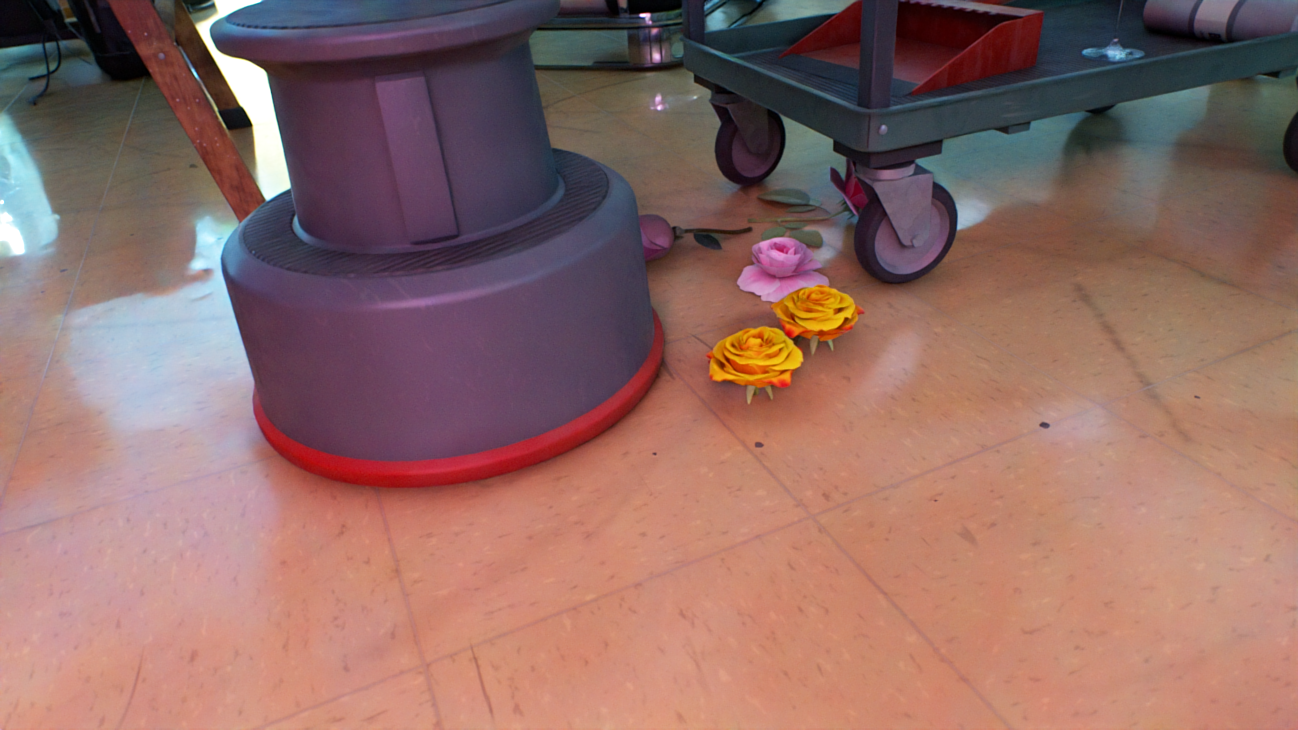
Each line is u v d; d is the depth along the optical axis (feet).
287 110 2.231
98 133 6.102
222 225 4.322
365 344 2.184
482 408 2.308
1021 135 4.700
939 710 1.694
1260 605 1.862
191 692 1.851
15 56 9.220
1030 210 3.802
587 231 2.379
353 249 2.319
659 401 2.698
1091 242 3.480
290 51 1.984
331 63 2.030
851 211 3.864
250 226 2.527
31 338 3.371
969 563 2.023
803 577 2.020
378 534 2.249
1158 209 3.718
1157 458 2.303
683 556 2.105
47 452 2.679
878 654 1.818
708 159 4.705
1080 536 2.075
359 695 1.815
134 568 2.198
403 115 2.133
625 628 1.924
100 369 3.117
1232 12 3.578
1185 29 3.778
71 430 2.779
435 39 2.006
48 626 2.045
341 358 2.217
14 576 2.202
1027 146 4.538
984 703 1.700
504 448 2.377
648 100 5.873
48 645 1.993
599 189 2.601
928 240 3.214
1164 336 2.828
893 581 1.991
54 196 4.915
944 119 2.834
